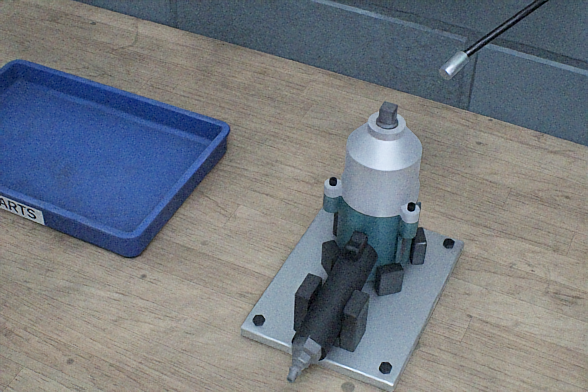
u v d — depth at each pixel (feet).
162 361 2.766
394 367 2.718
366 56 3.807
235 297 2.964
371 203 2.748
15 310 2.898
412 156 2.687
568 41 3.365
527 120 3.648
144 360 2.767
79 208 3.232
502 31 2.837
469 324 2.898
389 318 2.859
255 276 3.034
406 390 2.705
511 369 2.767
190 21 4.105
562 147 3.571
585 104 3.489
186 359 2.774
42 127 3.569
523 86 3.565
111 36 4.090
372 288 2.951
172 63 3.938
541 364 2.782
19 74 3.764
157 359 2.771
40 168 3.387
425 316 2.868
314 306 2.702
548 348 2.828
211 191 3.338
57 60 3.944
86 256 3.083
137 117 3.608
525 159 3.511
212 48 4.029
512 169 3.465
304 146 3.539
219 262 3.077
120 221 3.188
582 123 3.544
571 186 3.400
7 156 3.435
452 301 2.969
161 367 2.749
